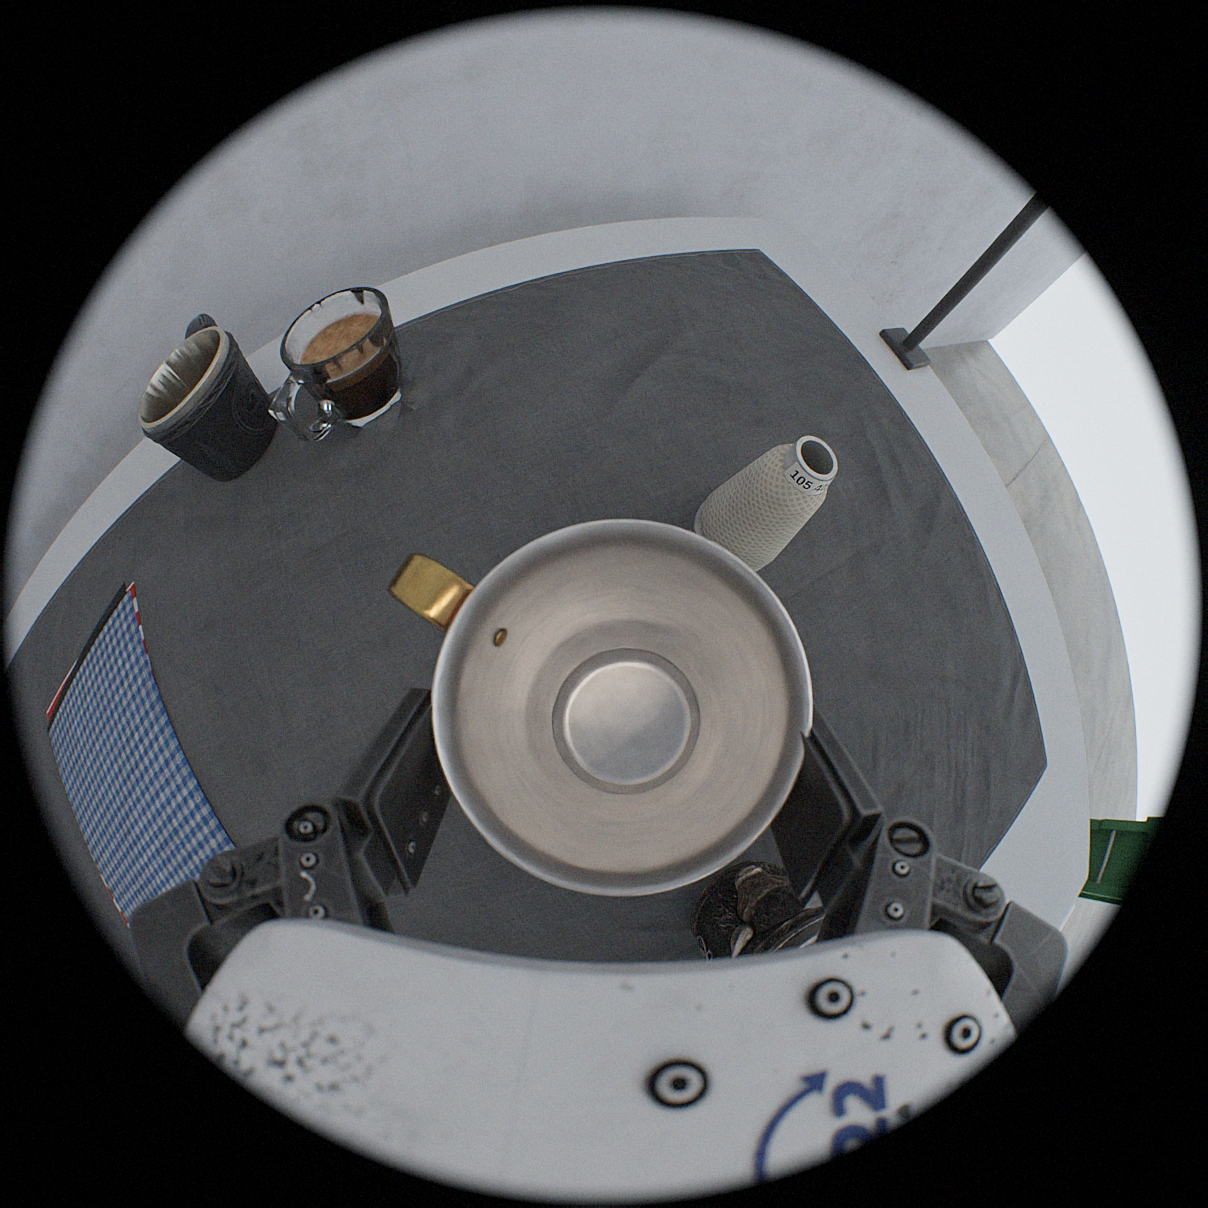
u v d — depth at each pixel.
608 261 0.348
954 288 0.264
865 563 0.305
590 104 0.259
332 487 0.268
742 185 0.456
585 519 0.284
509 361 0.305
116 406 0.251
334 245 0.313
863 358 0.363
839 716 0.277
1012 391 1.721
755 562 0.263
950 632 0.305
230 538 0.250
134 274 0.145
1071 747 0.309
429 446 0.282
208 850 0.195
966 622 0.310
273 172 0.173
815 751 0.078
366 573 0.260
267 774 0.222
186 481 0.253
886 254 0.732
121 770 0.189
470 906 0.224
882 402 0.351
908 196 0.495
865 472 0.325
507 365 0.304
